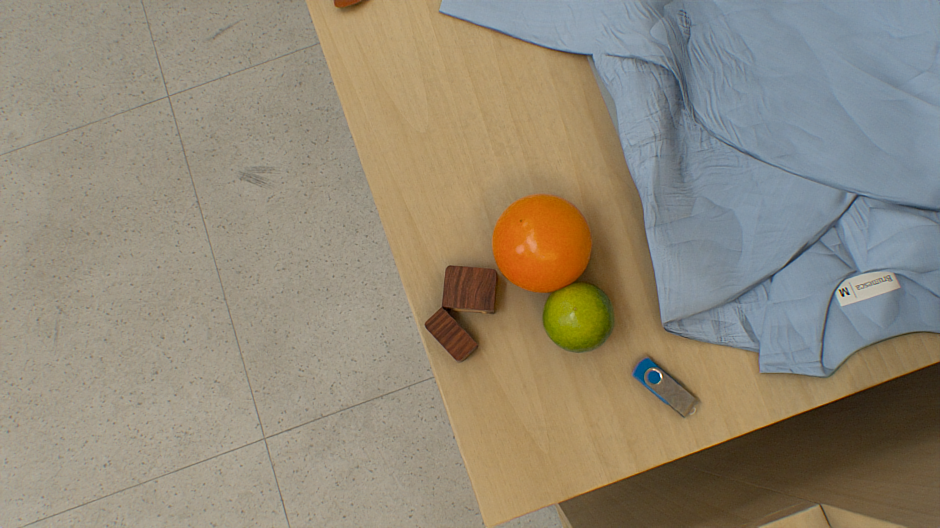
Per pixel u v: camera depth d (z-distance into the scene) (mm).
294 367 1447
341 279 1481
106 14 1648
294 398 1433
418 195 619
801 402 564
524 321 590
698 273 563
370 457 1400
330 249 1497
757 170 594
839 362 562
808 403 564
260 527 1383
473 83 639
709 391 570
